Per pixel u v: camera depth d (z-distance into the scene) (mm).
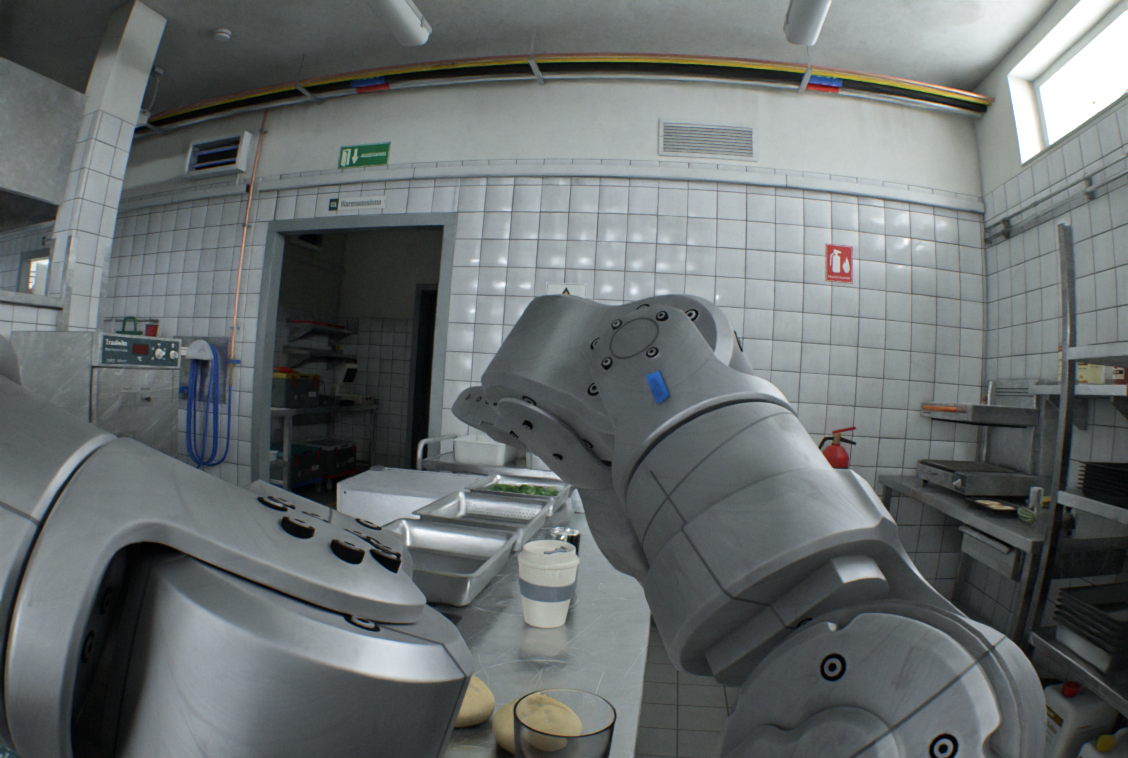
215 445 3524
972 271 2887
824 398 3033
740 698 109
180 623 63
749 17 2615
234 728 61
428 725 76
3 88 1672
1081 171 1851
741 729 106
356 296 6963
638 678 748
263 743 61
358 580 81
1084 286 1918
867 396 2996
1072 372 1339
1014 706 75
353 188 3437
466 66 3064
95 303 2424
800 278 3049
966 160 2875
